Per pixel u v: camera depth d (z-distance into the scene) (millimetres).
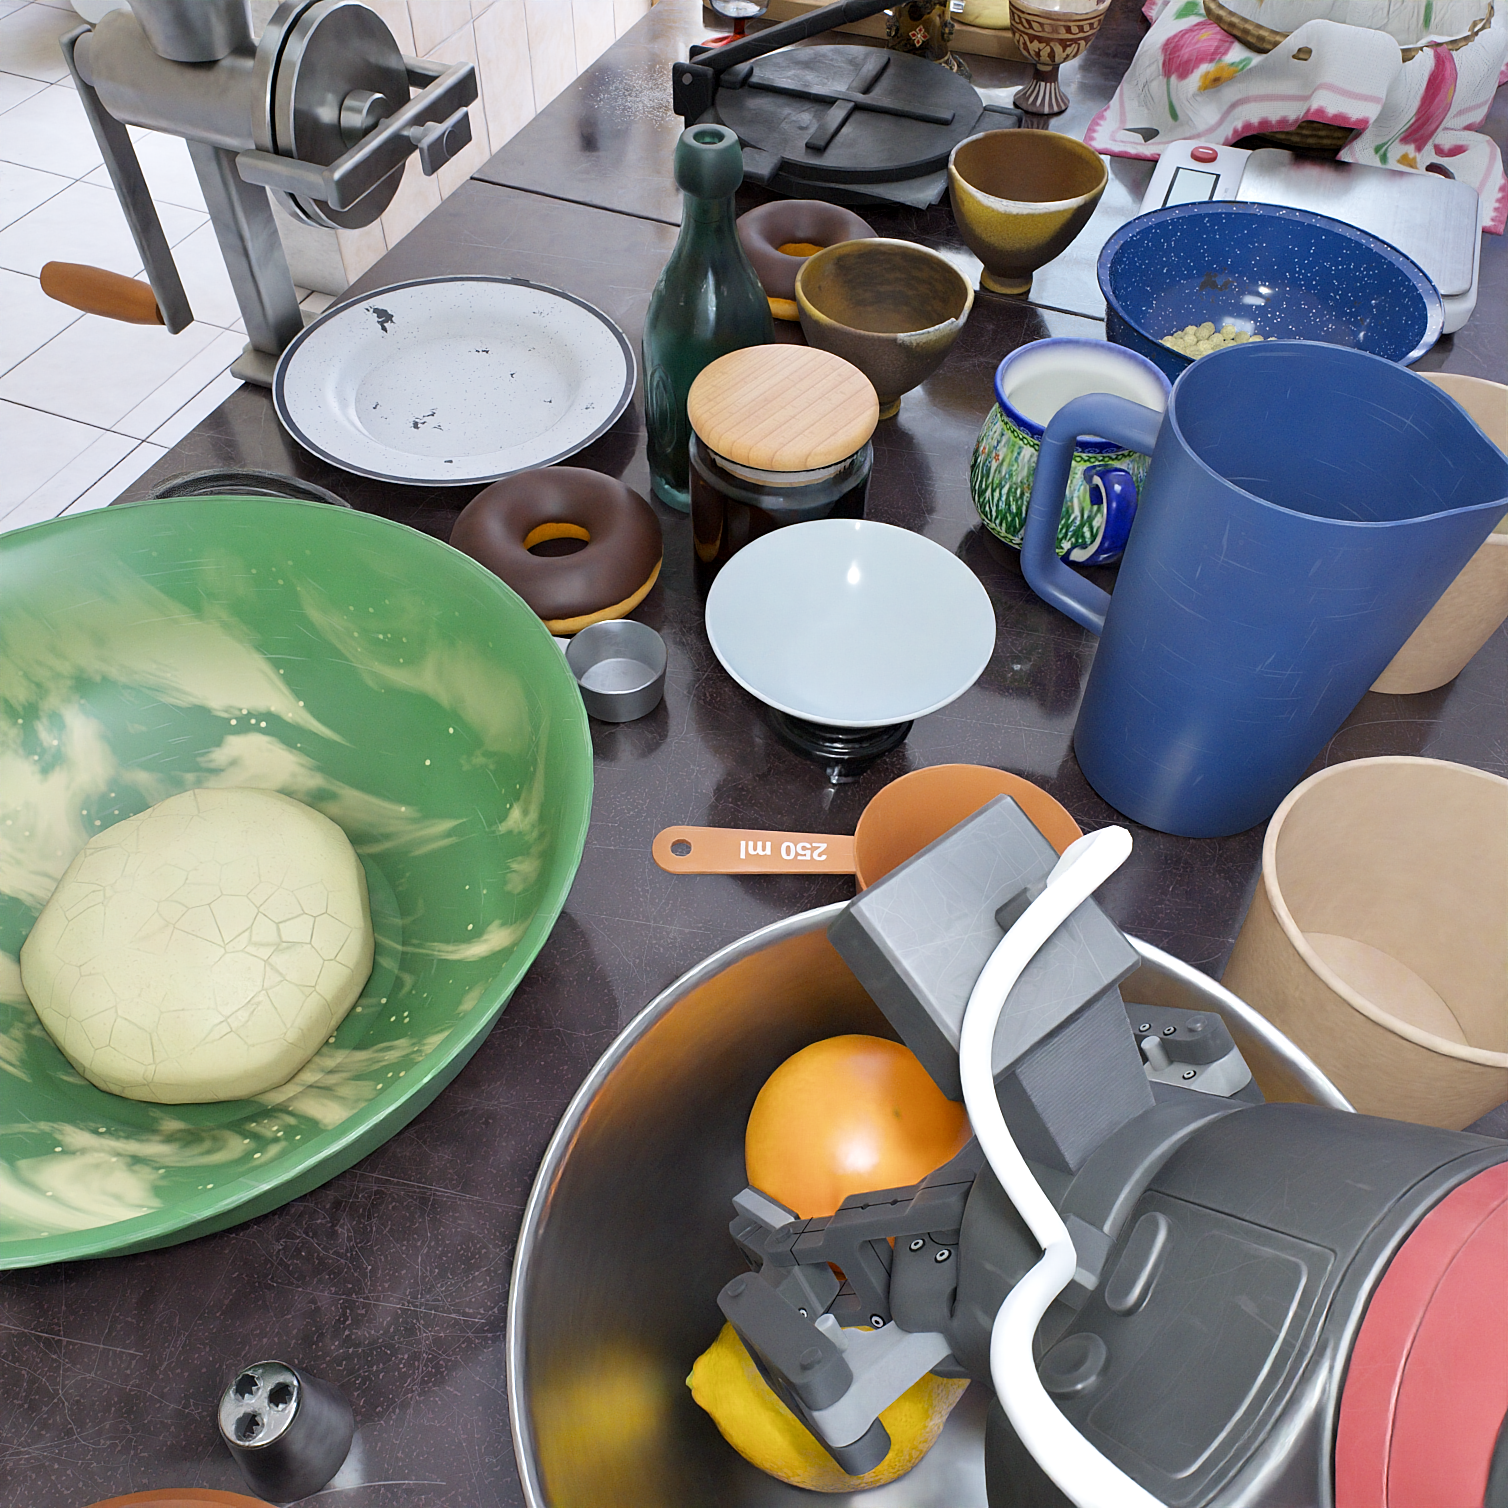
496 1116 469
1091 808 565
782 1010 410
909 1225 303
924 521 685
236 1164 435
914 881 244
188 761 544
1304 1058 370
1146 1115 250
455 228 862
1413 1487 160
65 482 2010
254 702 550
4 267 2387
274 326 737
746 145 874
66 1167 435
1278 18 1036
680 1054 390
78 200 2544
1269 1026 376
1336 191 858
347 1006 474
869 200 870
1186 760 518
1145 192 914
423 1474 397
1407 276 714
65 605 516
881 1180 362
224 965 449
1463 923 479
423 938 503
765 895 532
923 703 527
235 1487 394
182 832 481
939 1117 381
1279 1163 209
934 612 563
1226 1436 179
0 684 514
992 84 1017
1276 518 421
